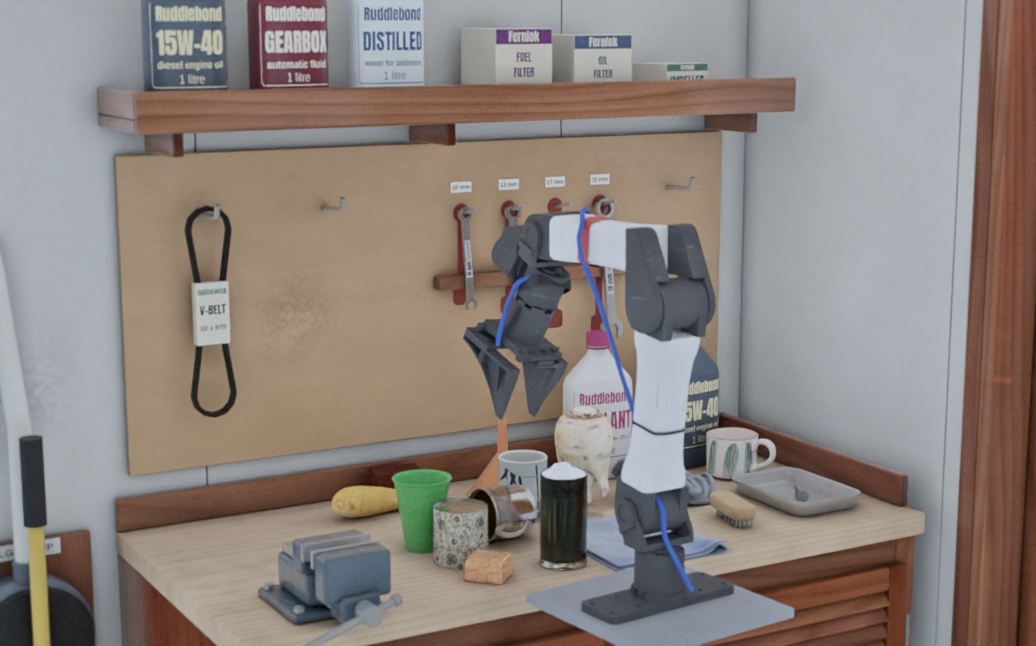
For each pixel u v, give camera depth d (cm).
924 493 267.4
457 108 248.1
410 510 239.6
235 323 254.7
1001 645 261.2
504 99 251.8
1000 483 255.3
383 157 262.6
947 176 256.6
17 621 236.8
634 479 206.8
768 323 298.0
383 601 221.7
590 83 258.9
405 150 264.3
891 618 261.3
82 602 243.8
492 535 248.3
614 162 284.1
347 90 238.9
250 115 232.3
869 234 273.0
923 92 259.4
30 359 241.5
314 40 242.7
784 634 251.8
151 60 232.5
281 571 221.9
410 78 251.0
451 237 270.8
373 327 266.4
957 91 253.1
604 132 283.9
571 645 231.4
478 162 271.1
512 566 232.3
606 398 276.3
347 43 249.4
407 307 268.8
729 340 304.2
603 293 287.2
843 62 274.6
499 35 254.8
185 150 248.0
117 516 250.0
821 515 259.9
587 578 231.2
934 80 257.1
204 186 248.8
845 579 255.1
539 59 259.4
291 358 260.2
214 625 215.1
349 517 258.5
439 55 266.2
